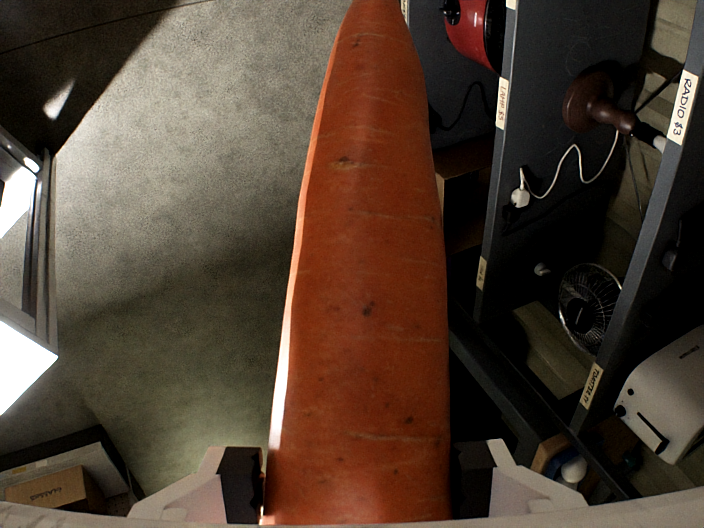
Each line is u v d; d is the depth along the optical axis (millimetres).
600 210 1323
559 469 1228
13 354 664
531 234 1260
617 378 1016
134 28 1114
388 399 131
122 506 1722
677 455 918
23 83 1064
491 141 1514
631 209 1339
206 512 129
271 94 1350
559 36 966
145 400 1740
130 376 1657
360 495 125
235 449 146
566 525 95
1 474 1500
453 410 2155
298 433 133
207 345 1724
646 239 790
